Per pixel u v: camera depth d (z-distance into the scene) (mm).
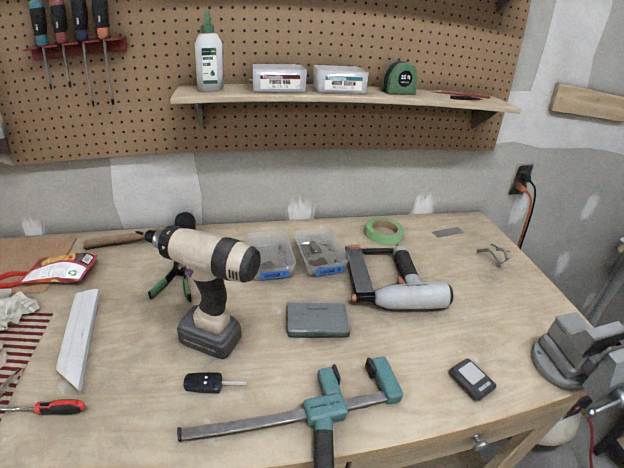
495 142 1047
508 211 1251
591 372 583
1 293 710
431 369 671
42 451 472
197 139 883
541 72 960
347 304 809
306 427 565
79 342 643
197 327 655
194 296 799
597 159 1194
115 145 846
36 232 952
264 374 646
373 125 950
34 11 598
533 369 671
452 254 992
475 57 884
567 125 1084
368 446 541
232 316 690
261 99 735
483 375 633
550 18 866
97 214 965
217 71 730
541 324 777
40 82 717
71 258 805
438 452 667
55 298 753
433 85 913
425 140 1003
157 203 984
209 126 871
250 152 956
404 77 804
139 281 826
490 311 809
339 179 1053
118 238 920
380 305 787
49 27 657
